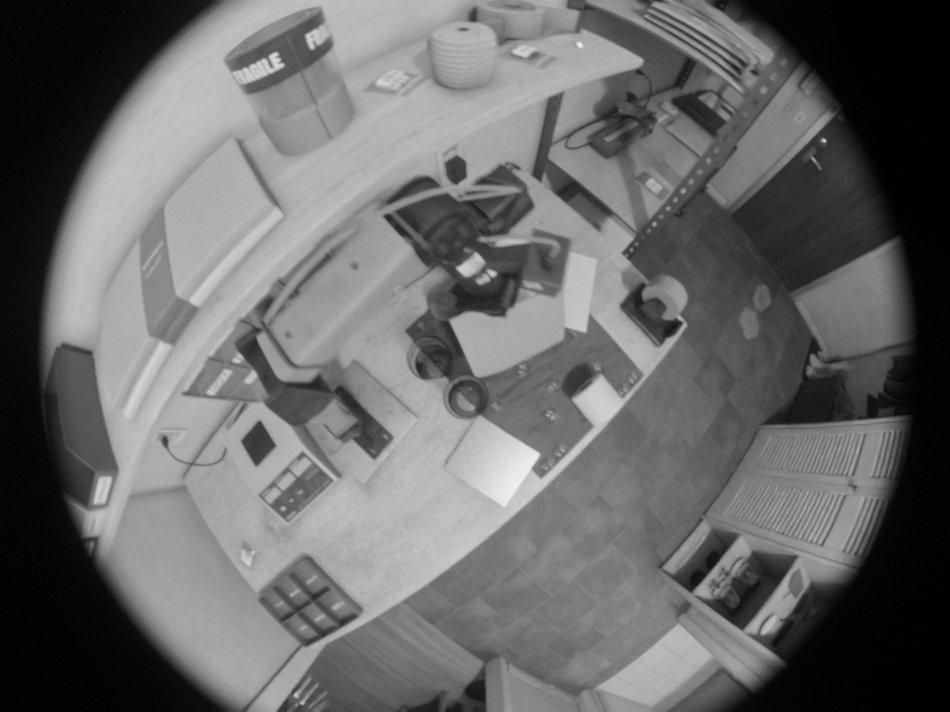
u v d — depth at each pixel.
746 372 1.609
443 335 0.729
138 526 0.388
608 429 1.556
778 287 1.740
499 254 0.338
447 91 0.271
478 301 0.402
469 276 0.355
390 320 0.737
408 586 0.610
